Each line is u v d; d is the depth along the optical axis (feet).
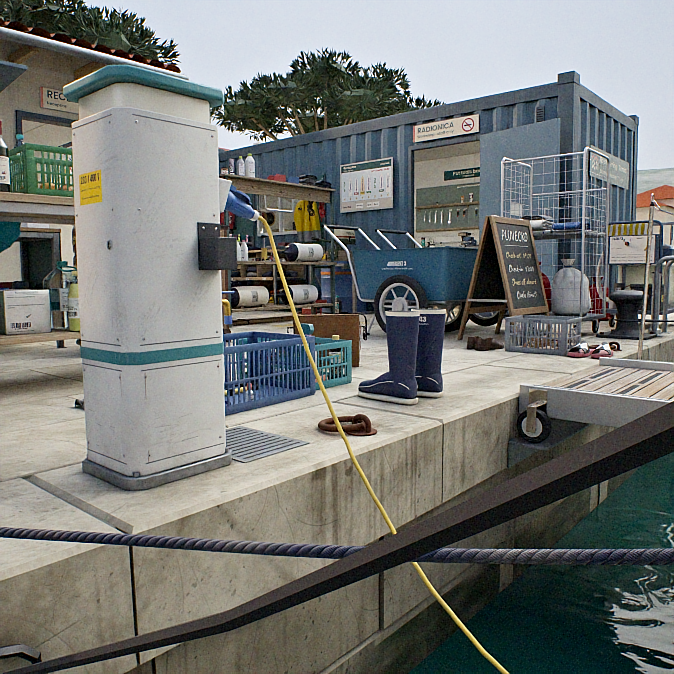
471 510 0.922
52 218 10.434
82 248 4.919
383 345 14.251
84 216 4.855
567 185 20.724
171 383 4.894
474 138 22.832
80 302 5.017
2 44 18.169
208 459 5.203
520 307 14.561
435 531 0.980
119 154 4.492
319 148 28.106
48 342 15.442
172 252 4.822
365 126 26.118
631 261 17.532
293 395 8.150
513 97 21.696
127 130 4.478
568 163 20.631
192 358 5.034
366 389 8.186
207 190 5.037
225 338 8.763
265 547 2.212
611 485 12.655
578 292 15.914
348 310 25.116
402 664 6.894
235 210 5.531
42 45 17.116
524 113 21.539
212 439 5.244
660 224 16.902
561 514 10.548
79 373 10.462
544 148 20.193
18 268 19.056
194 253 4.981
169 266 4.810
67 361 11.952
